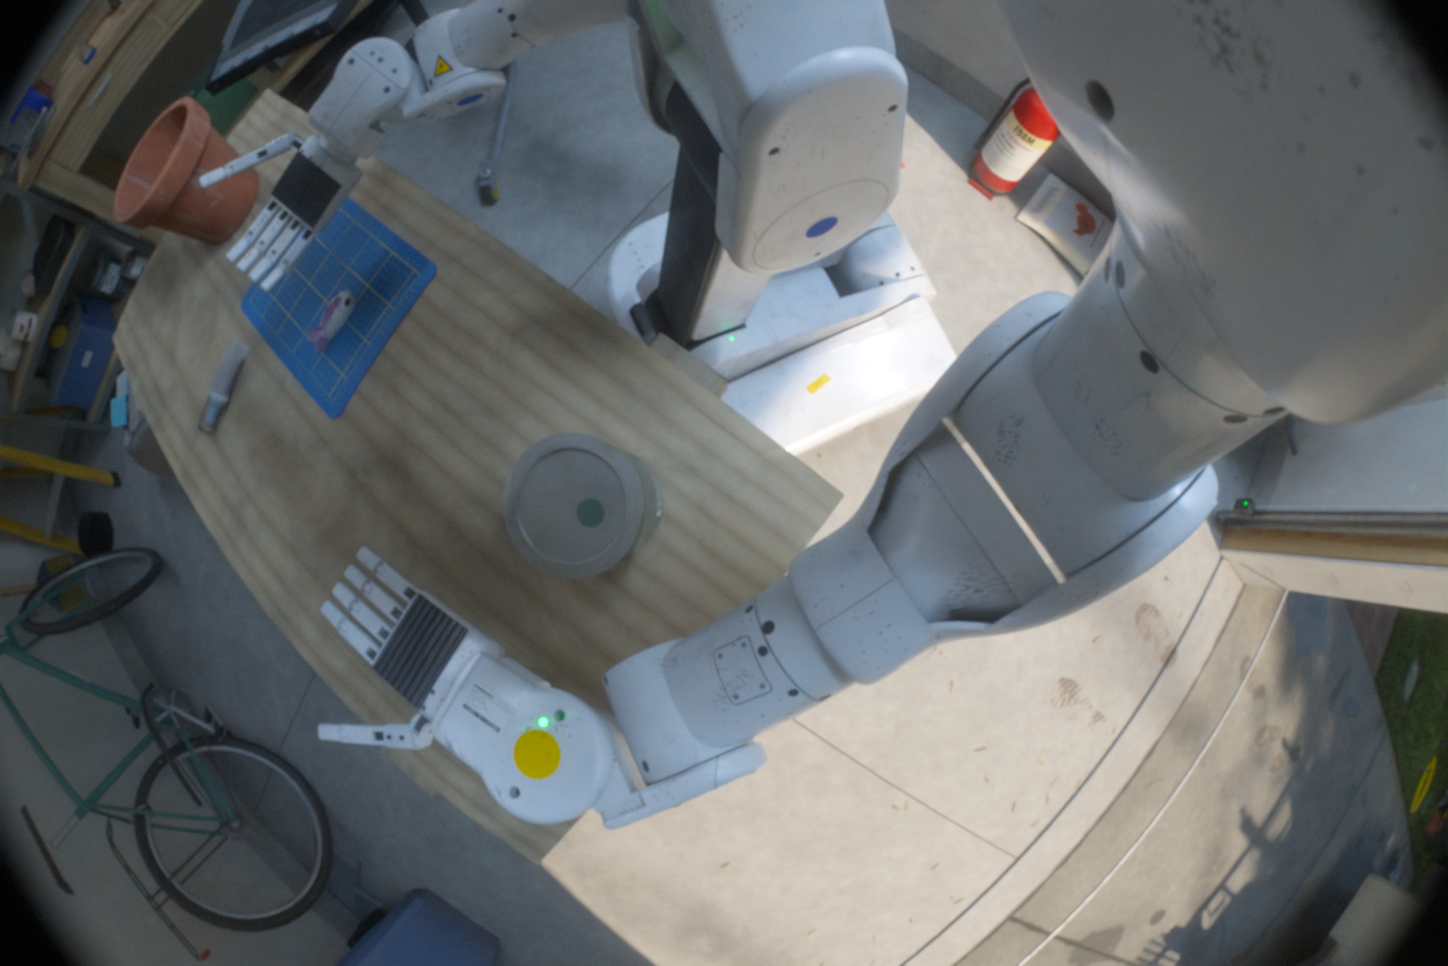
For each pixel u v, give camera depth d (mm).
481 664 282
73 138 469
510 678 278
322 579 487
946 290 1251
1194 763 1006
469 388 495
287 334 496
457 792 479
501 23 321
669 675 292
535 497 372
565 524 371
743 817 1201
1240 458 1239
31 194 454
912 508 247
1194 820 1190
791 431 857
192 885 744
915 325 864
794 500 492
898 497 256
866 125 258
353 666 484
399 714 482
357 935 997
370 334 495
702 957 1180
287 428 493
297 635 484
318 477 491
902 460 257
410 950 908
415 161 1266
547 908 1185
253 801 1185
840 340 862
